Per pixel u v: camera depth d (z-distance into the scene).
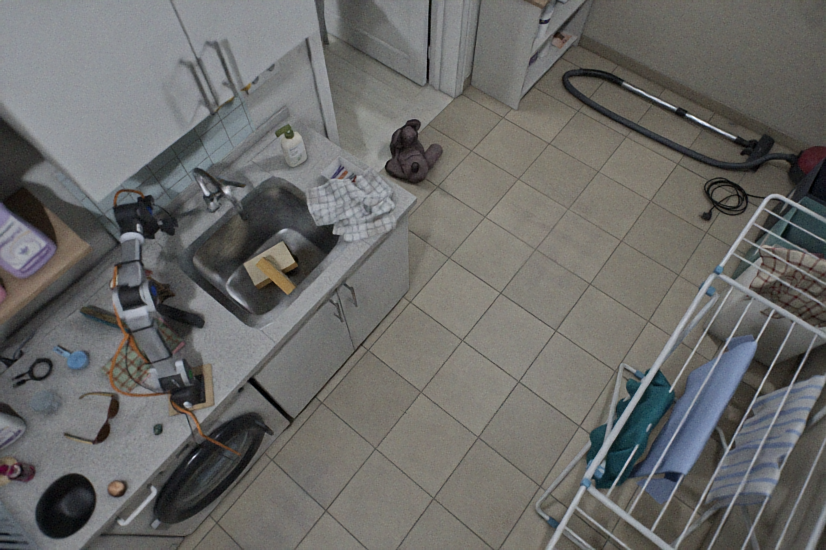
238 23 1.320
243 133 2.025
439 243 2.918
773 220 2.764
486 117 3.318
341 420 2.497
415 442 2.447
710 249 2.873
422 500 2.336
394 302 2.617
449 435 2.458
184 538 2.284
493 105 3.361
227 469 2.149
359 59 3.563
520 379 2.573
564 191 3.058
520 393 2.541
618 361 2.602
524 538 2.263
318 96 2.274
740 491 1.594
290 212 2.114
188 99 1.332
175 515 1.889
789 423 1.600
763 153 3.115
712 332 2.637
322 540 2.272
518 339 2.662
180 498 1.996
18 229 1.236
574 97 3.381
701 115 3.297
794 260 1.783
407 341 2.667
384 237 2.018
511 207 3.015
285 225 2.179
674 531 2.266
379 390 2.558
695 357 2.606
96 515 1.505
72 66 1.059
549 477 2.370
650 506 2.311
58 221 1.405
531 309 2.733
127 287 1.389
